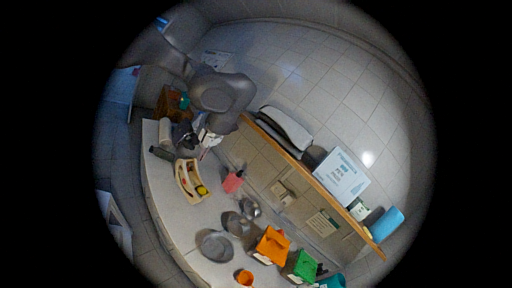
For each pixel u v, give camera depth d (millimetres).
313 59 573
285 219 673
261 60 741
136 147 949
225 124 288
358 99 476
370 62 390
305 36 572
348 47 443
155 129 548
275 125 467
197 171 470
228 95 209
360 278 244
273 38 690
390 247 253
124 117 924
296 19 577
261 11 641
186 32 1041
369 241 251
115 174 500
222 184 674
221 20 1041
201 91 170
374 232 302
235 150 832
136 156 886
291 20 571
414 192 272
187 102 935
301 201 634
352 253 442
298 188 644
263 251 333
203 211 442
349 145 519
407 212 281
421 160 256
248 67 792
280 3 442
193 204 432
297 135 418
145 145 411
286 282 309
